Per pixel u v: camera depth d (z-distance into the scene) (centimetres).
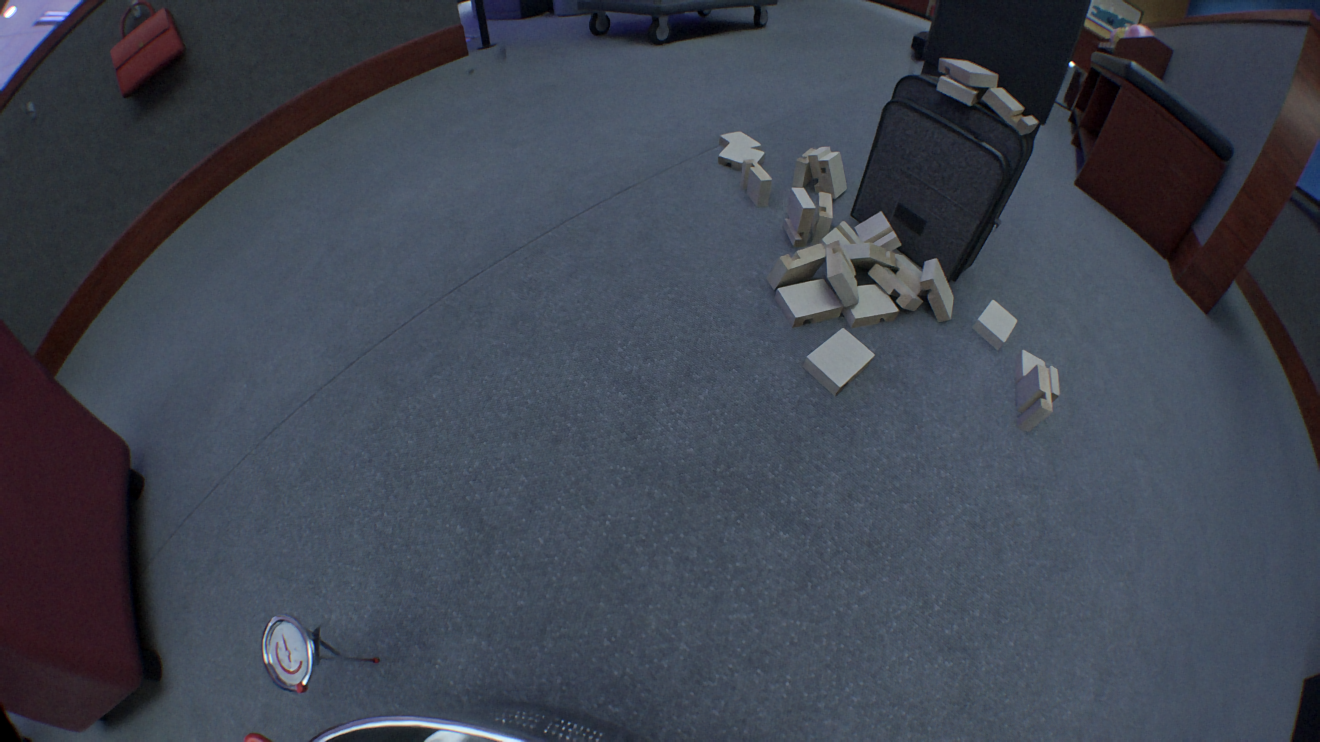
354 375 42.3
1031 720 20.4
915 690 24.7
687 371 43.4
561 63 110.0
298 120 96.0
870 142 78.4
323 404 39.7
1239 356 47.2
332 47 89.4
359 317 47.7
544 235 56.4
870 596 30.1
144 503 27.1
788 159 70.6
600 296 49.4
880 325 47.5
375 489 34.5
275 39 70.8
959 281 53.0
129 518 24.8
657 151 70.9
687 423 40.0
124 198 50.3
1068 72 142.7
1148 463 34.4
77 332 44.9
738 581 31.4
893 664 26.4
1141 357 45.7
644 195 62.1
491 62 118.8
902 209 51.6
